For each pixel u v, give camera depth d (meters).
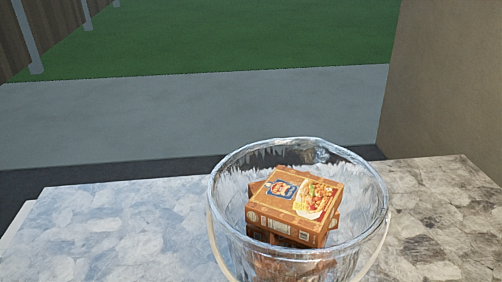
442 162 1.113
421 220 0.897
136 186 1.032
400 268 0.774
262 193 0.603
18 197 2.110
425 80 1.859
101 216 0.927
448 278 0.750
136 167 2.355
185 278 0.760
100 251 0.827
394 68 2.186
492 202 0.951
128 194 1.002
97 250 0.830
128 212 0.939
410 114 2.034
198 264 0.791
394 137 2.248
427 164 1.105
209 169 2.323
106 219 0.917
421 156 1.948
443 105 1.720
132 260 0.803
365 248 0.823
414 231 0.866
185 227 0.889
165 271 0.776
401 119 2.142
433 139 1.823
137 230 0.882
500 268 0.770
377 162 1.118
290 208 0.570
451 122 1.668
